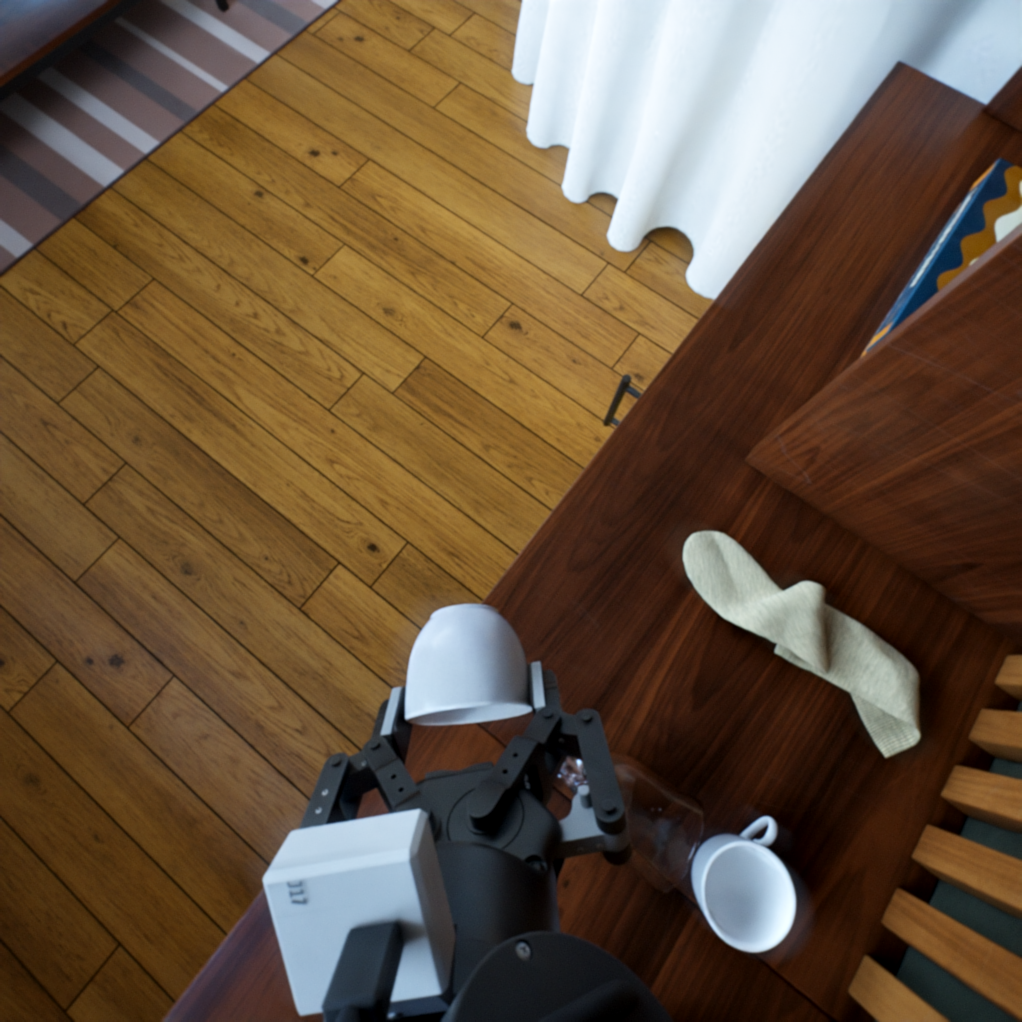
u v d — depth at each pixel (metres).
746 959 0.452
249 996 0.440
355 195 1.361
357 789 0.270
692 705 0.507
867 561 0.547
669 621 0.528
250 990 0.441
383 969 0.114
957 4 0.773
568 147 1.398
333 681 1.037
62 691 1.026
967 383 0.348
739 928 0.430
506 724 0.500
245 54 1.483
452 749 0.494
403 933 0.126
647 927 0.457
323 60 1.489
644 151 1.108
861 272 0.646
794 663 0.514
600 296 1.287
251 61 1.476
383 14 1.542
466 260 1.311
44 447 1.162
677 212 1.271
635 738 0.498
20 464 1.151
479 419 1.193
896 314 0.568
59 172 1.362
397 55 1.498
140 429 1.177
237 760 0.996
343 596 1.082
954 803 0.478
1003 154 0.700
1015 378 0.326
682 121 1.030
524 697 0.289
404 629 1.066
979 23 0.801
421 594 1.085
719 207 1.123
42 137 1.393
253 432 1.178
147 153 1.383
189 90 1.444
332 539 1.114
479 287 1.290
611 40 1.030
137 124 1.409
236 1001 0.439
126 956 0.910
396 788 0.241
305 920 0.126
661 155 1.095
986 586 0.489
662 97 1.017
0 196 1.339
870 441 0.440
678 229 1.344
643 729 0.501
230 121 1.424
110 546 1.105
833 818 0.482
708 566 0.542
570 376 1.226
